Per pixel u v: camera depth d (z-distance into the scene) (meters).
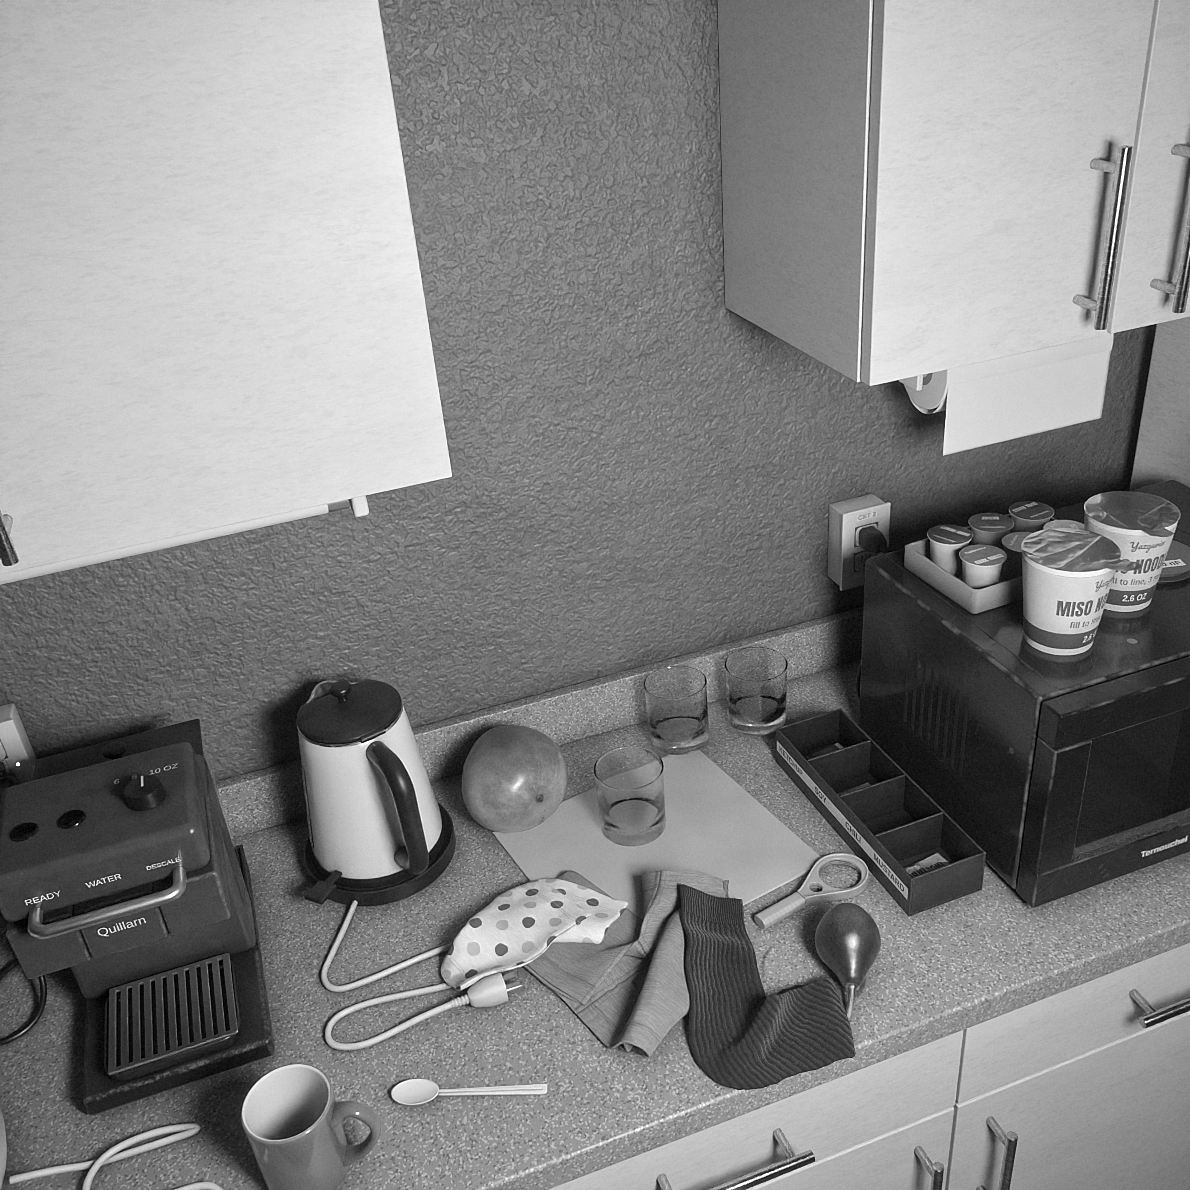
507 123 1.206
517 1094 1.111
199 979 1.227
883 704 1.449
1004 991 1.172
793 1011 1.154
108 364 0.878
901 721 1.415
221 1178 1.062
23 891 0.991
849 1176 1.276
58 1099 1.151
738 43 1.199
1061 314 1.158
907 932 1.246
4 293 0.832
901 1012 1.158
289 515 1.096
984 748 1.254
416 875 1.360
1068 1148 1.417
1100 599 1.161
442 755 1.519
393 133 0.872
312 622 1.390
